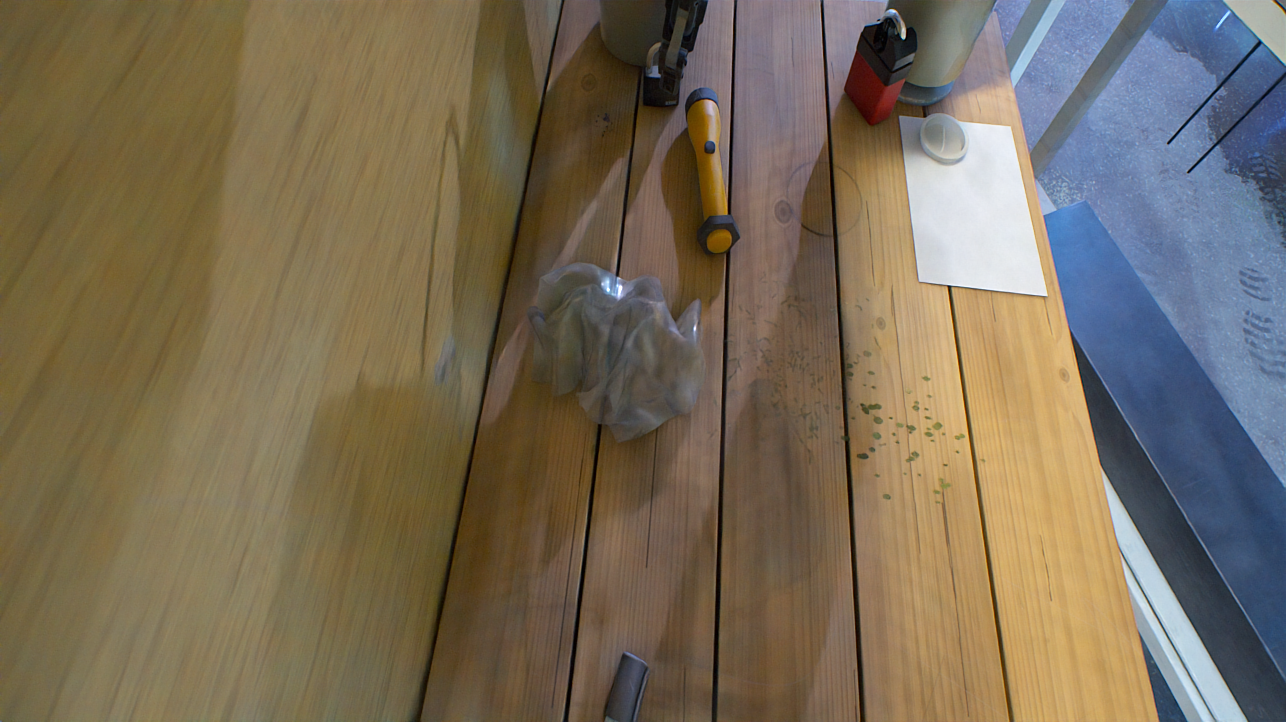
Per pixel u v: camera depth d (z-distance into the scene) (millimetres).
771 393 505
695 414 498
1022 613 436
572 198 590
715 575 448
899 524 462
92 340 162
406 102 335
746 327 531
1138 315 1113
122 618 177
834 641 429
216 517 212
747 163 606
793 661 424
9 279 140
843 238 569
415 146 350
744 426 494
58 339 152
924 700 414
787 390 506
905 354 520
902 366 515
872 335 527
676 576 447
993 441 488
